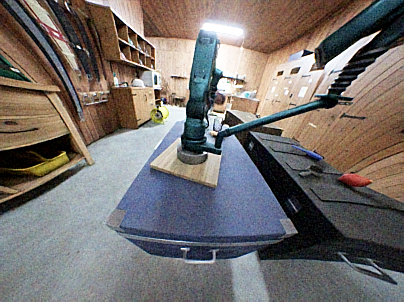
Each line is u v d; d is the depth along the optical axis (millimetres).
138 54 1802
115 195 838
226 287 456
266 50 3543
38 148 820
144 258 524
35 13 801
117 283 422
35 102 600
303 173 455
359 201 350
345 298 476
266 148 705
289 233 226
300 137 1869
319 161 636
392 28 161
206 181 336
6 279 429
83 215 646
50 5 860
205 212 266
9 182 636
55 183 807
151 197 282
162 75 4519
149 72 2313
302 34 2268
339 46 173
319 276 514
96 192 822
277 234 228
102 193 827
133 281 435
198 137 368
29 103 582
